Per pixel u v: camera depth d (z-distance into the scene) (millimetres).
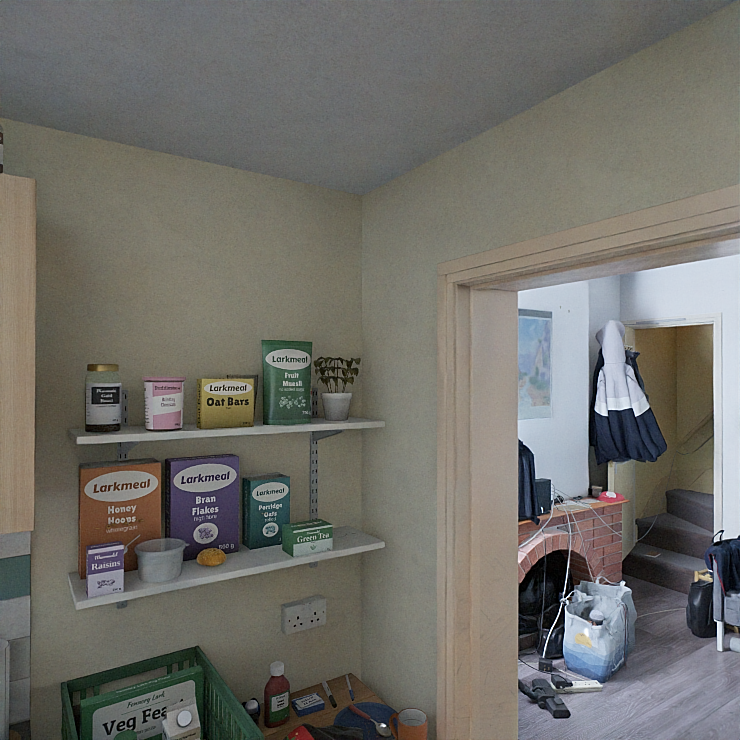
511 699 1607
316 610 1767
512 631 1611
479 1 923
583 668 3220
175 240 1567
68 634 1417
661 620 3971
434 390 1578
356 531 1788
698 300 4469
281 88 1203
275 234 1734
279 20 974
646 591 4508
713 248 1077
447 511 1511
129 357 1499
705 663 3375
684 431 5510
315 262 1811
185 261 1582
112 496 1398
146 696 1376
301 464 1780
